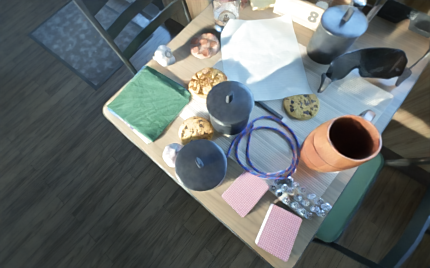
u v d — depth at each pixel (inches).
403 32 20.65
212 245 42.17
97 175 49.44
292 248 15.39
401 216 40.82
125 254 43.14
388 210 41.35
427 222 19.59
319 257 39.78
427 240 39.14
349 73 19.62
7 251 45.61
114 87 57.47
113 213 46.14
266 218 15.79
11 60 64.34
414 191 42.05
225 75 19.83
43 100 58.24
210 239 42.57
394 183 42.86
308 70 20.15
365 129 13.37
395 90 18.73
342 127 14.81
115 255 43.26
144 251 42.99
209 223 43.61
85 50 62.57
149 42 61.71
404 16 20.09
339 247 25.14
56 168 51.03
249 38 22.07
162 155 18.76
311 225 15.77
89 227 45.63
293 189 15.84
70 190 48.83
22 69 62.73
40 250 45.03
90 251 43.98
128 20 28.87
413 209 41.03
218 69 20.46
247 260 40.72
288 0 20.89
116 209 46.37
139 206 46.12
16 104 58.61
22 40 66.78
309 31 21.78
